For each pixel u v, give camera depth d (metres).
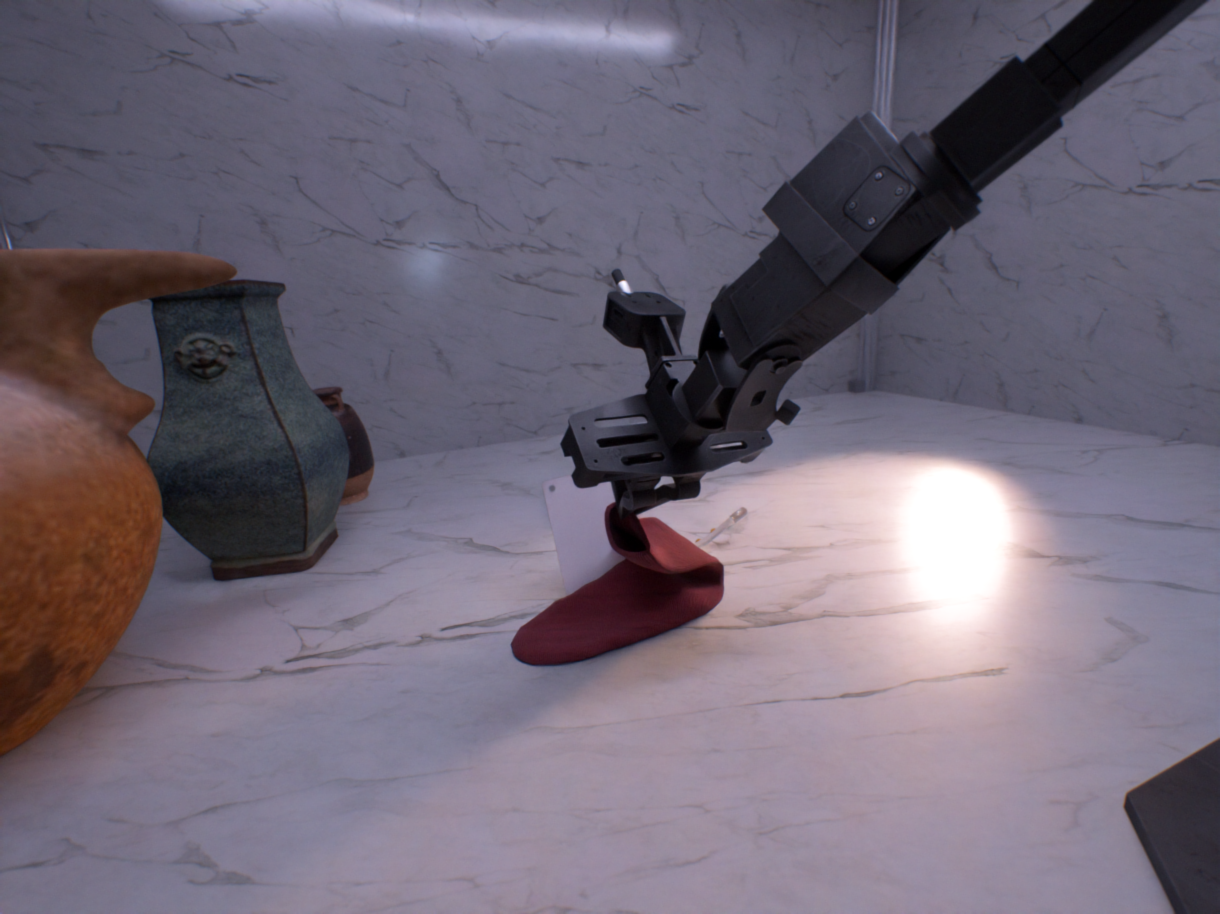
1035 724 0.343
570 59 0.996
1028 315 1.040
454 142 0.957
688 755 0.336
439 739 0.360
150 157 0.816
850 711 0.362
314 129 0.881
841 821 0.289
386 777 0.333
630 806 0.305
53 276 0.360
